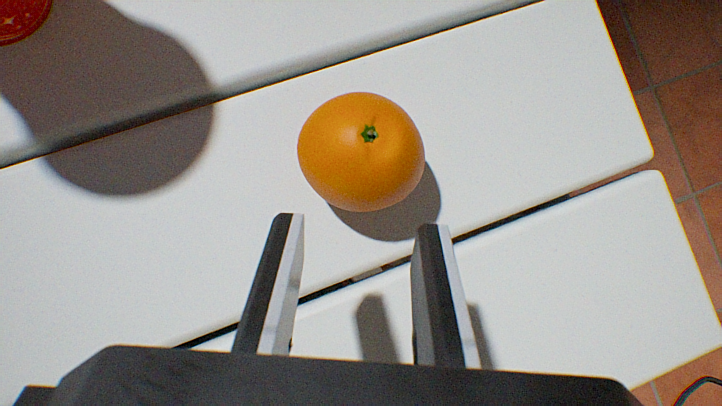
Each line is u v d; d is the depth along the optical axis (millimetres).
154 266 211
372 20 235
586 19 252
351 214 225
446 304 117
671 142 1073
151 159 214
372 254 225
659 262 246
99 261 208
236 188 219
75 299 205
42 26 213
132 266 210
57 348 203
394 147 179
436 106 236
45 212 206
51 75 211
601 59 251
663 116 1075
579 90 248
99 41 216
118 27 217
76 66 213
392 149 179
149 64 218
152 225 212
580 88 248
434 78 237
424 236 142
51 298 204
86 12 216
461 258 231
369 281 227
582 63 249
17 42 211
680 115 1080
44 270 204
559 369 233
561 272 238
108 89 214
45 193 207
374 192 185
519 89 243
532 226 238
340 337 220
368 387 83
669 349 242
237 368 85
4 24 192
